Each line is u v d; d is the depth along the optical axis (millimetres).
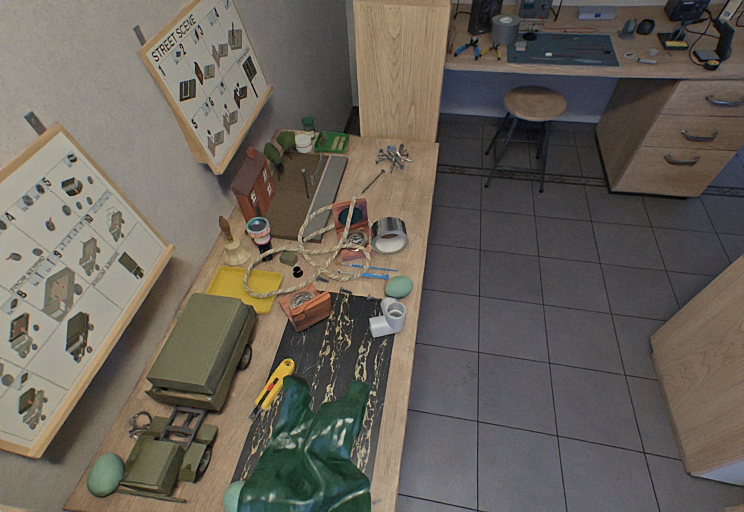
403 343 1050
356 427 877
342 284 1167
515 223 2334
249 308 990
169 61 958
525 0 2143
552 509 1482
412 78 1439
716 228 2281
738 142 2066
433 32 1315
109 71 824
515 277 2102
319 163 1436
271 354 1038
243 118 1240
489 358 1831
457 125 2931
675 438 1619
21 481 760
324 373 1004
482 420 1667
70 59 744
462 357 1836
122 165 878
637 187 2341
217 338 884
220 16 1139
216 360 861
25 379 676
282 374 984
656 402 1708
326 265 1199
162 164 1000
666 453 1593
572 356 1832
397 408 949
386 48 1376
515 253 2200
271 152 1305
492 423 1660
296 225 1289
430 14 1277
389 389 977
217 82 1123
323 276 1186
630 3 2263
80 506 850
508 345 1869
